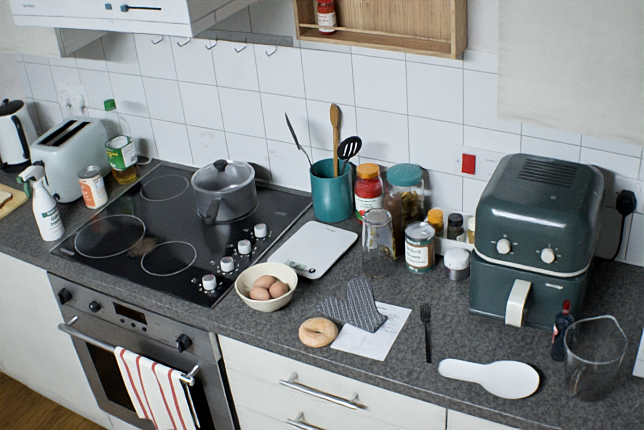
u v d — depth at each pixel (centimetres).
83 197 228.9
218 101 220.1
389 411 166.0
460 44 167.6
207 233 206.3
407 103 188.7
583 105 131.2
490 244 156.0
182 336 184.6
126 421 232.5
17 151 246.1
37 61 252.7
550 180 157.4
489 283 161.4
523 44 130.9
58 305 213.0
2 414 273.5
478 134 183.2
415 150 195.2
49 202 206.0
